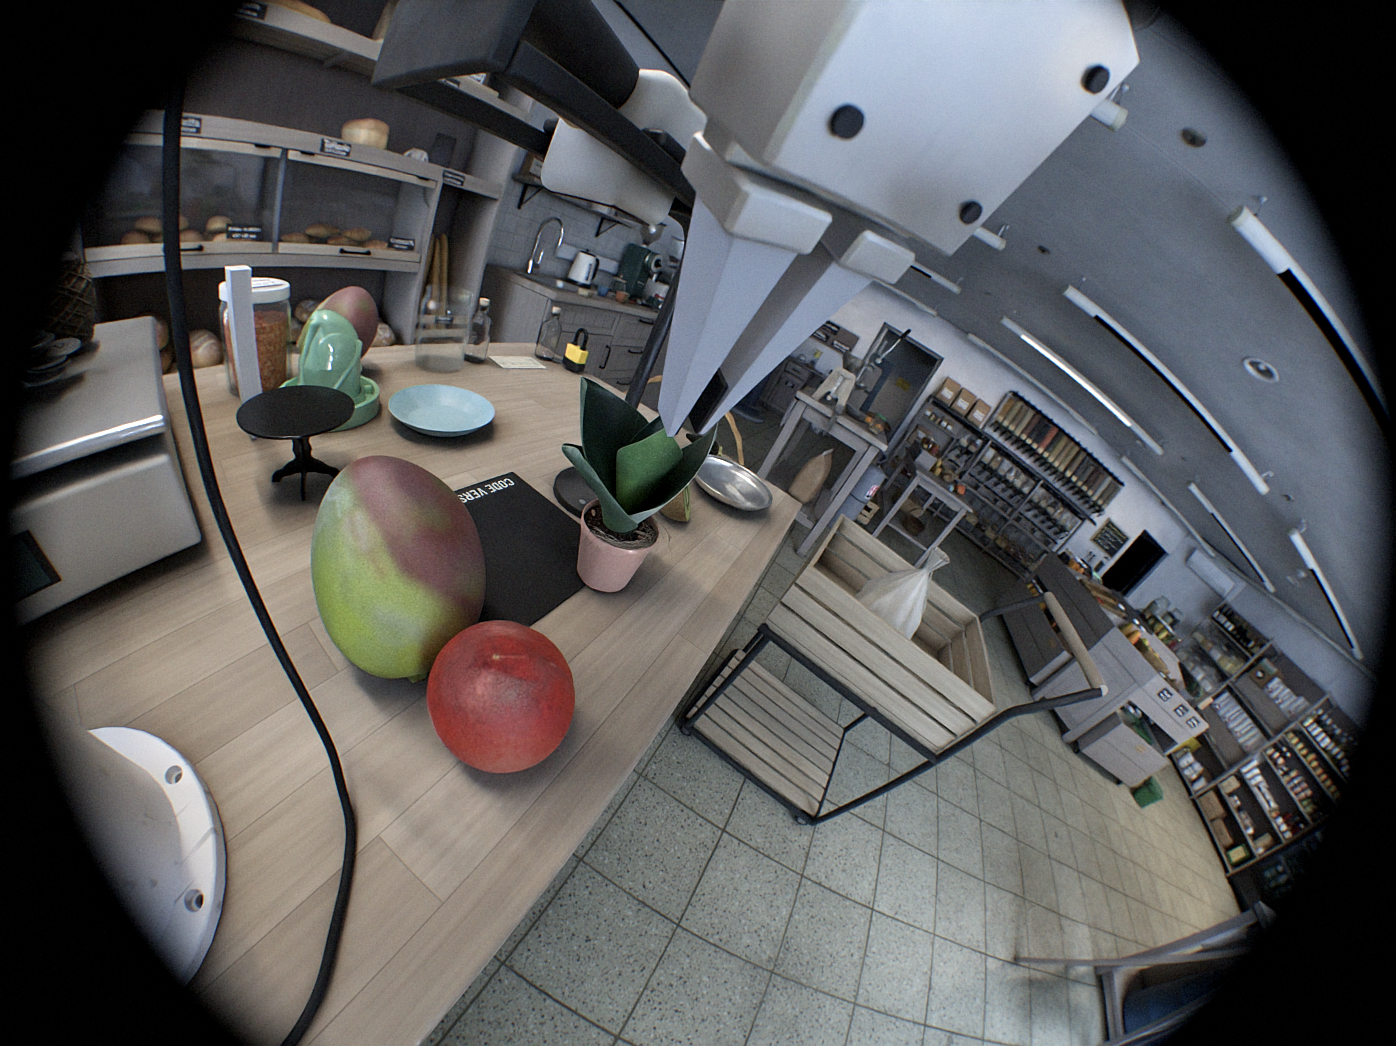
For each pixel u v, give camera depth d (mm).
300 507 205
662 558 354
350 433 287
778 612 818
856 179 54
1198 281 810
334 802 108
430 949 84
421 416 352
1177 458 2404
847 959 689
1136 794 1712
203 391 215
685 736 1148
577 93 79
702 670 1400
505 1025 377
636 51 1320
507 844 134
